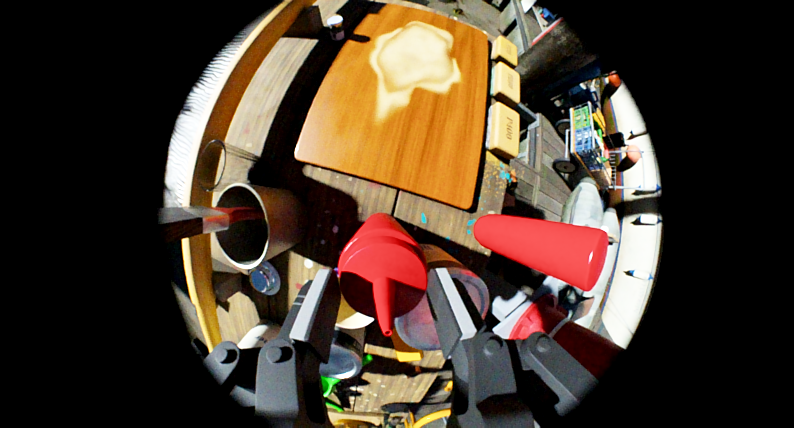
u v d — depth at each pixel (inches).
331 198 9.06
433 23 8.21
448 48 8.77
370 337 10.39
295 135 8.15
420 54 8.43
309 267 9.14
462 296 2.42
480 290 6.03
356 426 9.66
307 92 7.95
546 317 10.96
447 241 10.71
